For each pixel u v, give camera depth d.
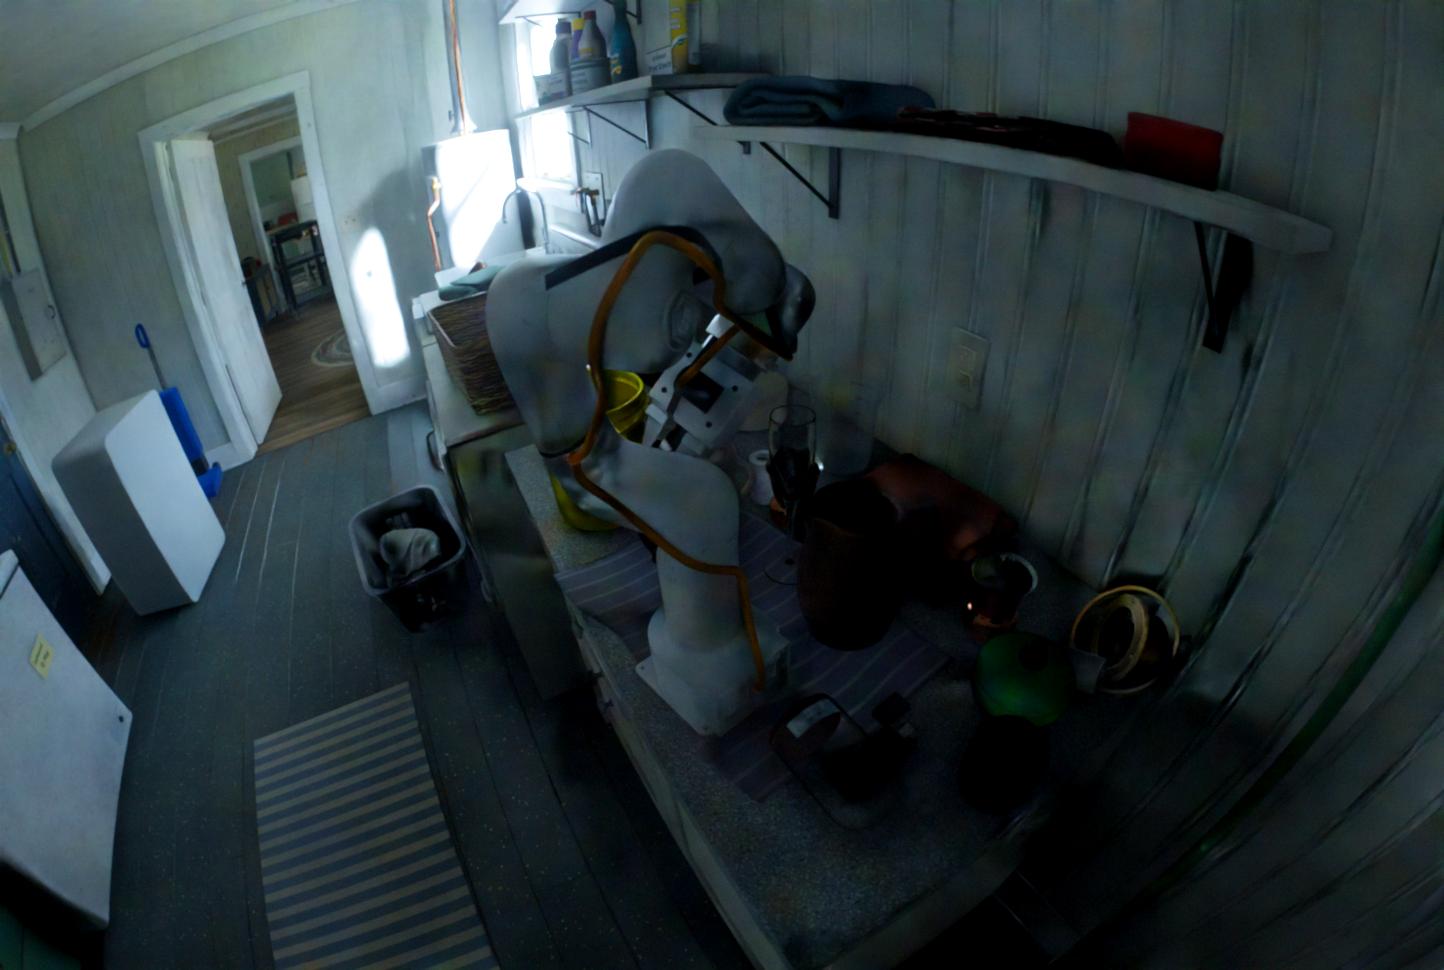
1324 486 0.432
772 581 0.815
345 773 1.450
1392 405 0.342
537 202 2.836
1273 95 0.341
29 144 1.358
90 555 2.011
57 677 1.080
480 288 1.871
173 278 2.308
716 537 0.530
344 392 3.759
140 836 1.120
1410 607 0.332
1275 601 0.510
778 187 1.109
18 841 0.629
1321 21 0.256
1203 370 0.533
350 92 2.411
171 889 1.016
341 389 3.812
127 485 1.629
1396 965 0.299
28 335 1.554
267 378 3.551
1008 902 1.114
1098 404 0.679
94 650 1.720
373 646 1.880
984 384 0.844
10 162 1.274
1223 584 0.573
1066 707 0.554
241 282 3.210
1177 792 0.681
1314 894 0.454
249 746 1.485
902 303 0.937
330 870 1.193
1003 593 0.704
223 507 2.636
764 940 0.775
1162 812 0.711
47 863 0.701
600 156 1.876
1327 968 0.408
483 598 2.082
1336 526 0.426
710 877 1.011
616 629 0.751
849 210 0.963
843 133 0.614
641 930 1.161
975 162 0.482
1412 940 0.288
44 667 1.019
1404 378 0.323
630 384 0.910
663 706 0.655
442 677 1.782
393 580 2.003
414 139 2.747
